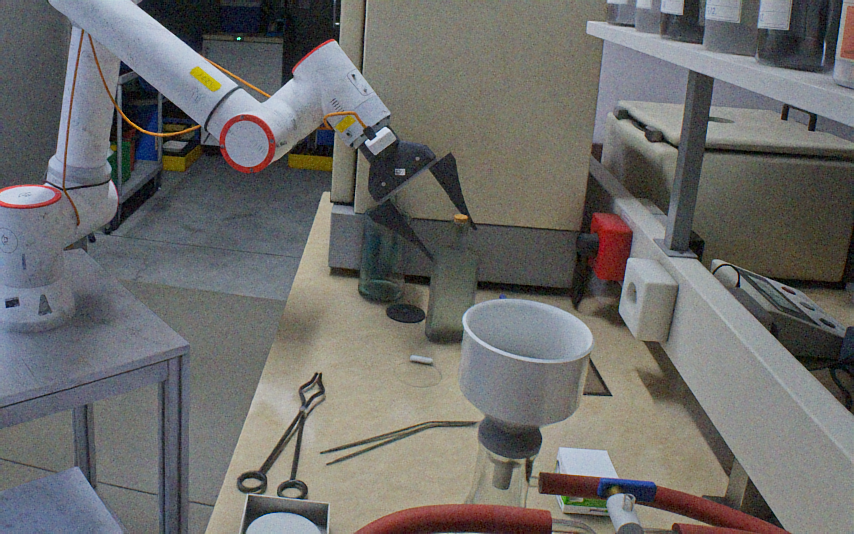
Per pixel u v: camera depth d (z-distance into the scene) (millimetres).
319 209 1520
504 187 1096
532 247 1101
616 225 993
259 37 4686
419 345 961
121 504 1679
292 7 5189
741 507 598
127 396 2150
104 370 1033
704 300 722
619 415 783
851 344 833
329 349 951
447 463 713
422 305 1081
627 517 332
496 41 1064
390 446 744
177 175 4506
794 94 440
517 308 500
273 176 4538
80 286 1305
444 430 770
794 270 1103
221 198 4086
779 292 983
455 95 1092
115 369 1044
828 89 403
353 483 685
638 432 749
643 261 861
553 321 487
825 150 1064
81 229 1225
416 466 709
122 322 1177
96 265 1401
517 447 457
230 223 3692
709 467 682
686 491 649
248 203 4011
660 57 698
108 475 1784
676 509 442
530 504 646
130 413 2063
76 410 1500
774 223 1100
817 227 1083
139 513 1650
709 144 1110
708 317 707
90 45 1183
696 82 813
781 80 458
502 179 1095
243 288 2940
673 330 794
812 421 503
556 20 1038
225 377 2276
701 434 738
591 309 1057
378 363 915
